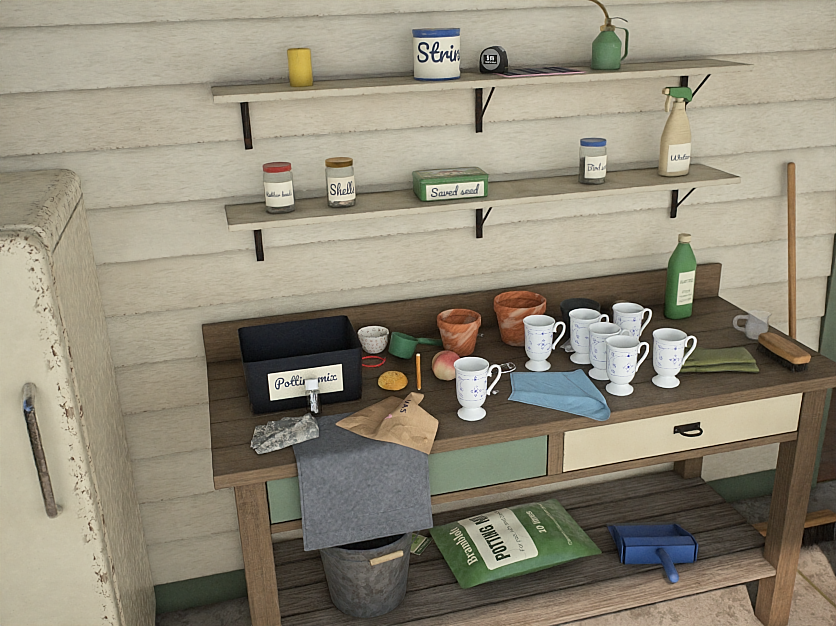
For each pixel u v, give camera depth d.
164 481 2.463
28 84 2.001
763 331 2.428
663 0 2.341
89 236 2.085
